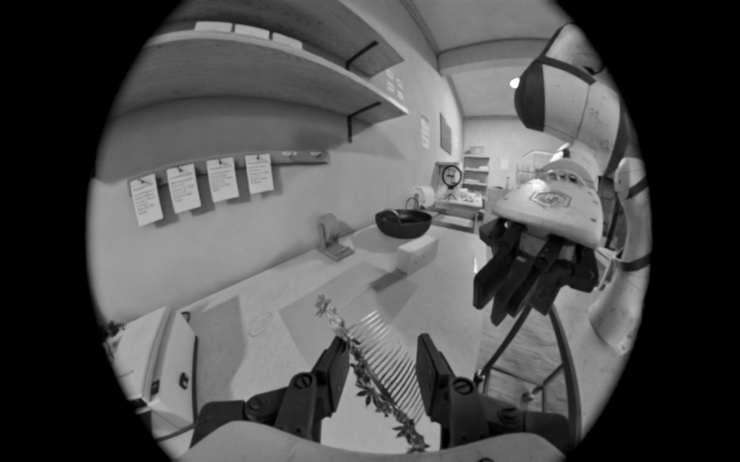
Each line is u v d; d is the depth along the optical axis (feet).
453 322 0.794
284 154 1.345
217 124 0.799
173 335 0.338
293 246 1.696
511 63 2.564
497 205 0.368
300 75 0.865
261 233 1.369
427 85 3.741
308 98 1.254
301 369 0.580
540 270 0.198
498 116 8.143
